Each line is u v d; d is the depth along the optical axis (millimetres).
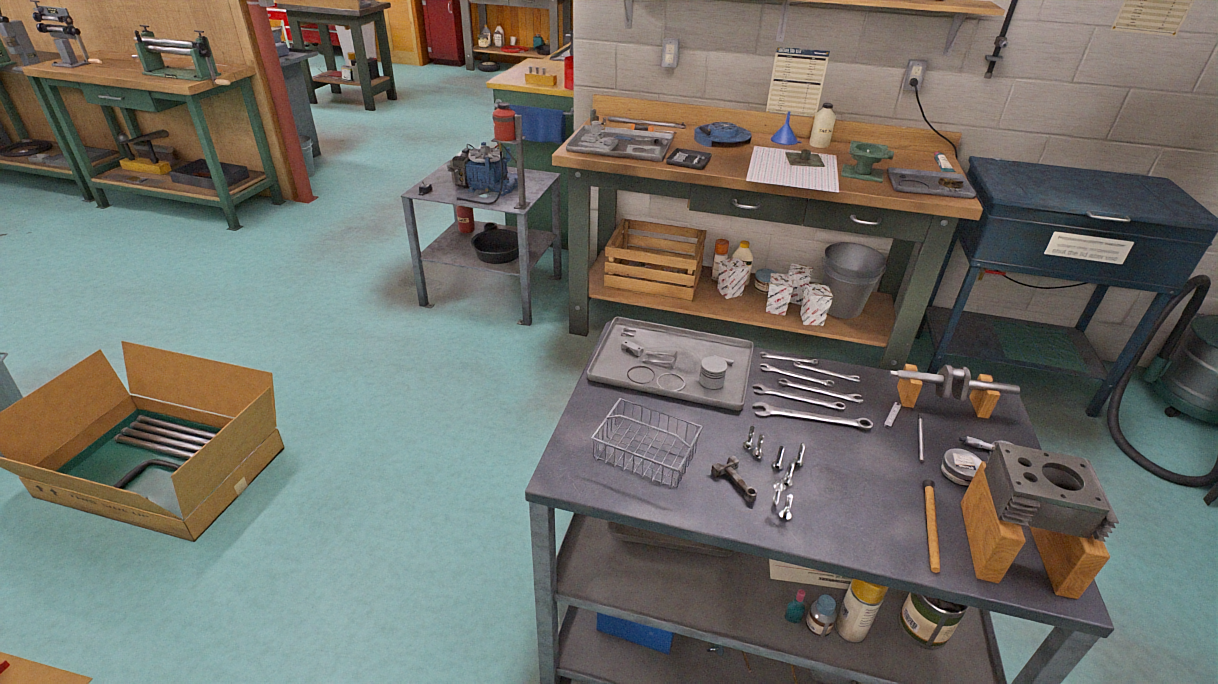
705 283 3097
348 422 2544
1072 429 2652
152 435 2394
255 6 3559
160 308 3154
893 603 1442
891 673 1312
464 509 2213
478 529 2147
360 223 3993
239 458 2197
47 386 2201
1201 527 2255
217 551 2044
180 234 3795
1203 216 2246
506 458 2414
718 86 2822
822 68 2676
